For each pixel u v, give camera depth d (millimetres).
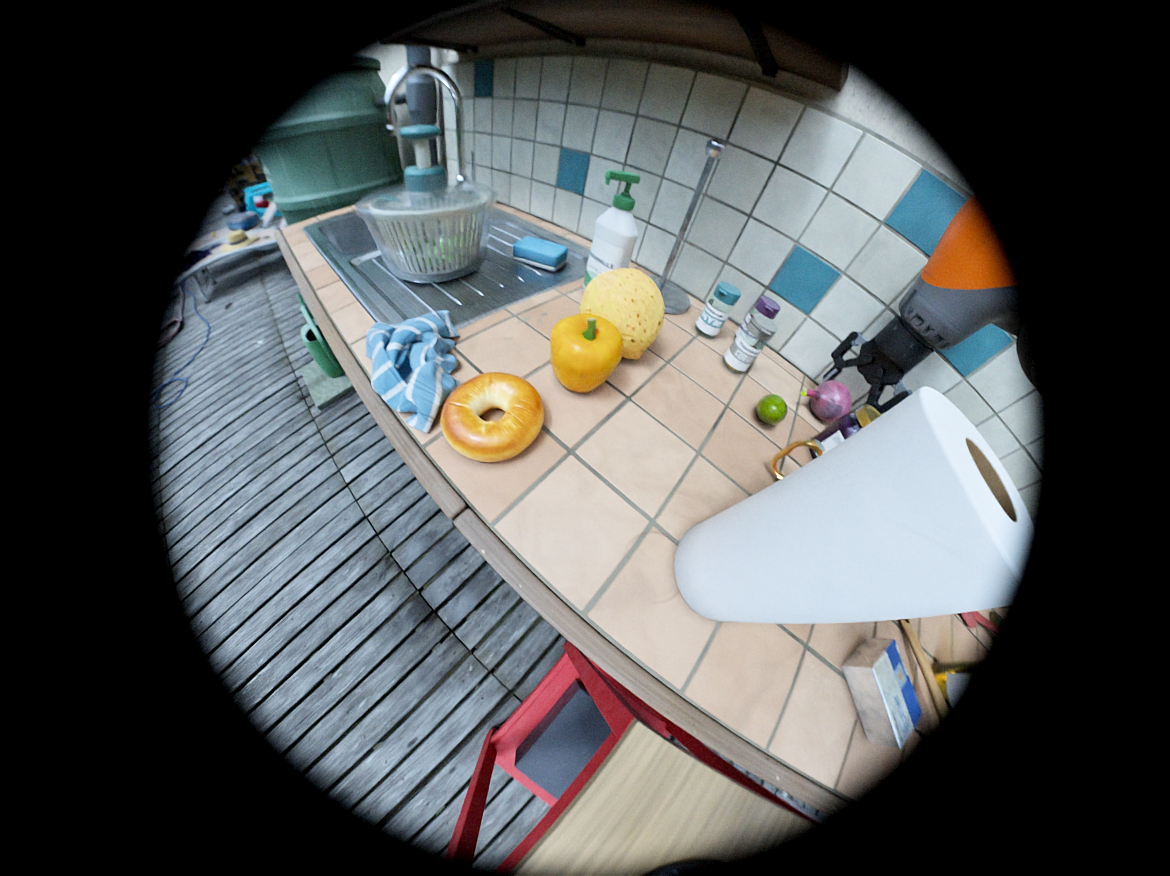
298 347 1302
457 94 422
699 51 264
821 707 180
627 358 391
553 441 292
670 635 208
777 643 214
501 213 653
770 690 189
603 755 243
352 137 532
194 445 820
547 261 486
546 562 225
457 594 887
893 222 258
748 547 153
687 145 372
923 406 74
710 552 192
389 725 588
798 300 427
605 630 203
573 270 511
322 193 594
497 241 550
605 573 229
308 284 362
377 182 699
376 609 782
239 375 1096
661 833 177
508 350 353
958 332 201
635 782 212
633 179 298
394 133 400
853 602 92
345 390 1197
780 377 464
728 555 170
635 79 330
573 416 315
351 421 1144
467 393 259
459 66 452
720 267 487
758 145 310
